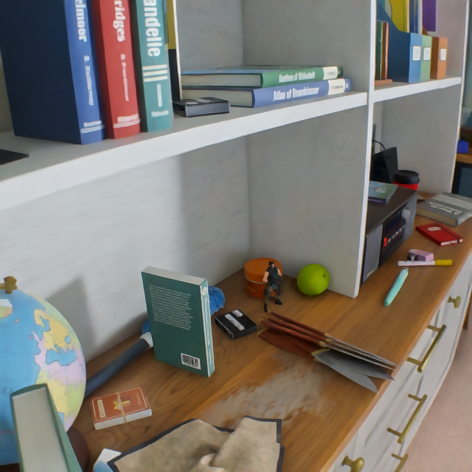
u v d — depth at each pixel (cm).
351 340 76.4
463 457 133.4
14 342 39.7
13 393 34.9
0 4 40.4
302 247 93.4
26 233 59.6
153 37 38.3
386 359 70.9
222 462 52.5
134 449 54.9
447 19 120.2
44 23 35.9
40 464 28.5
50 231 62.7
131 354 72.4
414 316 81.5
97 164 35.0
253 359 73.5
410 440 131.0
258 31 80.4
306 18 72.9
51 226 62.6
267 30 79.1
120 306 77.3
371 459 89.0
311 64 76.0
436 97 132.7
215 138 45.1
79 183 34.1
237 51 83.4
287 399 64.4
